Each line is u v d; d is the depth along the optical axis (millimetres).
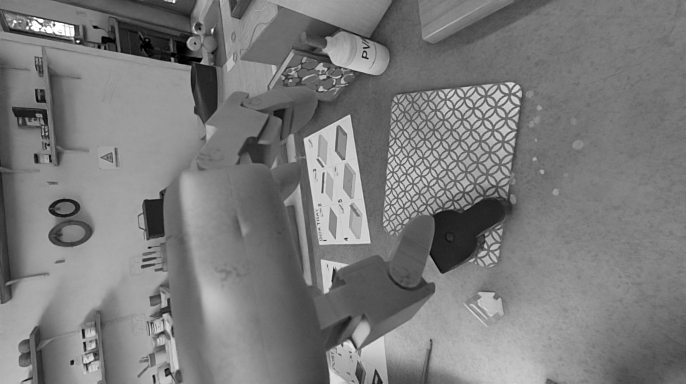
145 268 2588
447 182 459
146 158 2688
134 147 2640
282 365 77
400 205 532
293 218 867
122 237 2512
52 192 2272
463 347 464
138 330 2500
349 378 688
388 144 549
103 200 2460
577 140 338
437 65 462
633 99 301
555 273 364
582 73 330
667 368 297
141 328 2514
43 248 2206
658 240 295
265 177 104
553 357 372
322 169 708
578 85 334
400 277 123
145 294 2567
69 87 2407
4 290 1930
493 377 432
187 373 76
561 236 356
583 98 331
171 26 4152
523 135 379
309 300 91
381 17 537
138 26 4064
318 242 744
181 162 2868
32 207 2195
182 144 2893
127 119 2631
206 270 78
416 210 507
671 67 280
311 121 728
